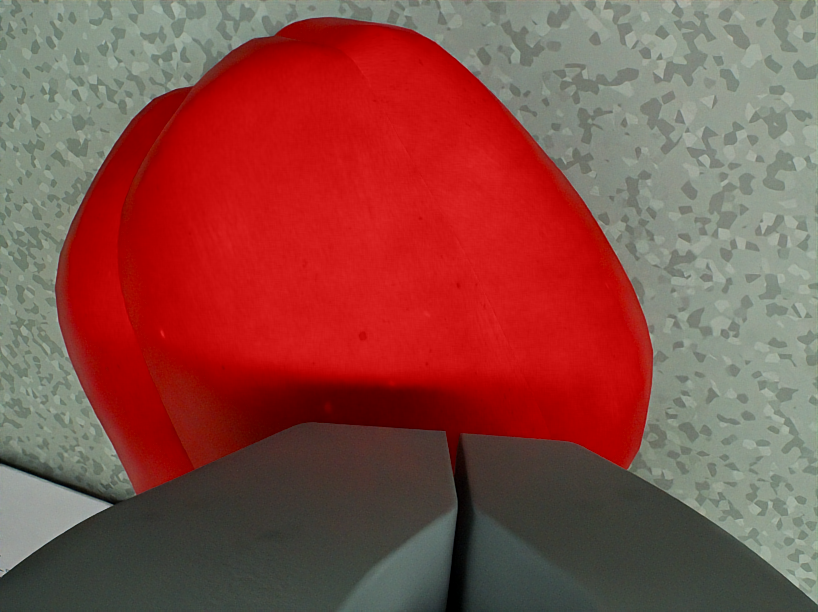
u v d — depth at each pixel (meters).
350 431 0.129
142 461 0.185
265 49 0.175
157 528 0.098
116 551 0.093
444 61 0.178
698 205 0.204
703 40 0.191
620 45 0.197
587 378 0.179
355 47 0.176
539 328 0.175
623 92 0.200
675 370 0.221
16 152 0.258
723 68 0.192
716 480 0.229
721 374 0.218
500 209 0.173
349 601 0.090
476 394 0.166
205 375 0.165
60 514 0.303
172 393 0.173
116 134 0.245
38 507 0.305
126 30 0.232
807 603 0.096
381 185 0.165
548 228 0.177
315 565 0.094
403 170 0.169
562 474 0.122
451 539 0.110
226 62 0.175
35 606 0.084
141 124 0.189
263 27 0.221
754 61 0.190
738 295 0.209
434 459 0.122
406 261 0.164
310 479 0.113
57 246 0.266
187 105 0.169
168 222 0.164
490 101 0.179
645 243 0.211
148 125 0.188
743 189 0.200
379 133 0.169
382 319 0.161
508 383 0.171
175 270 0.164
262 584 0.090
